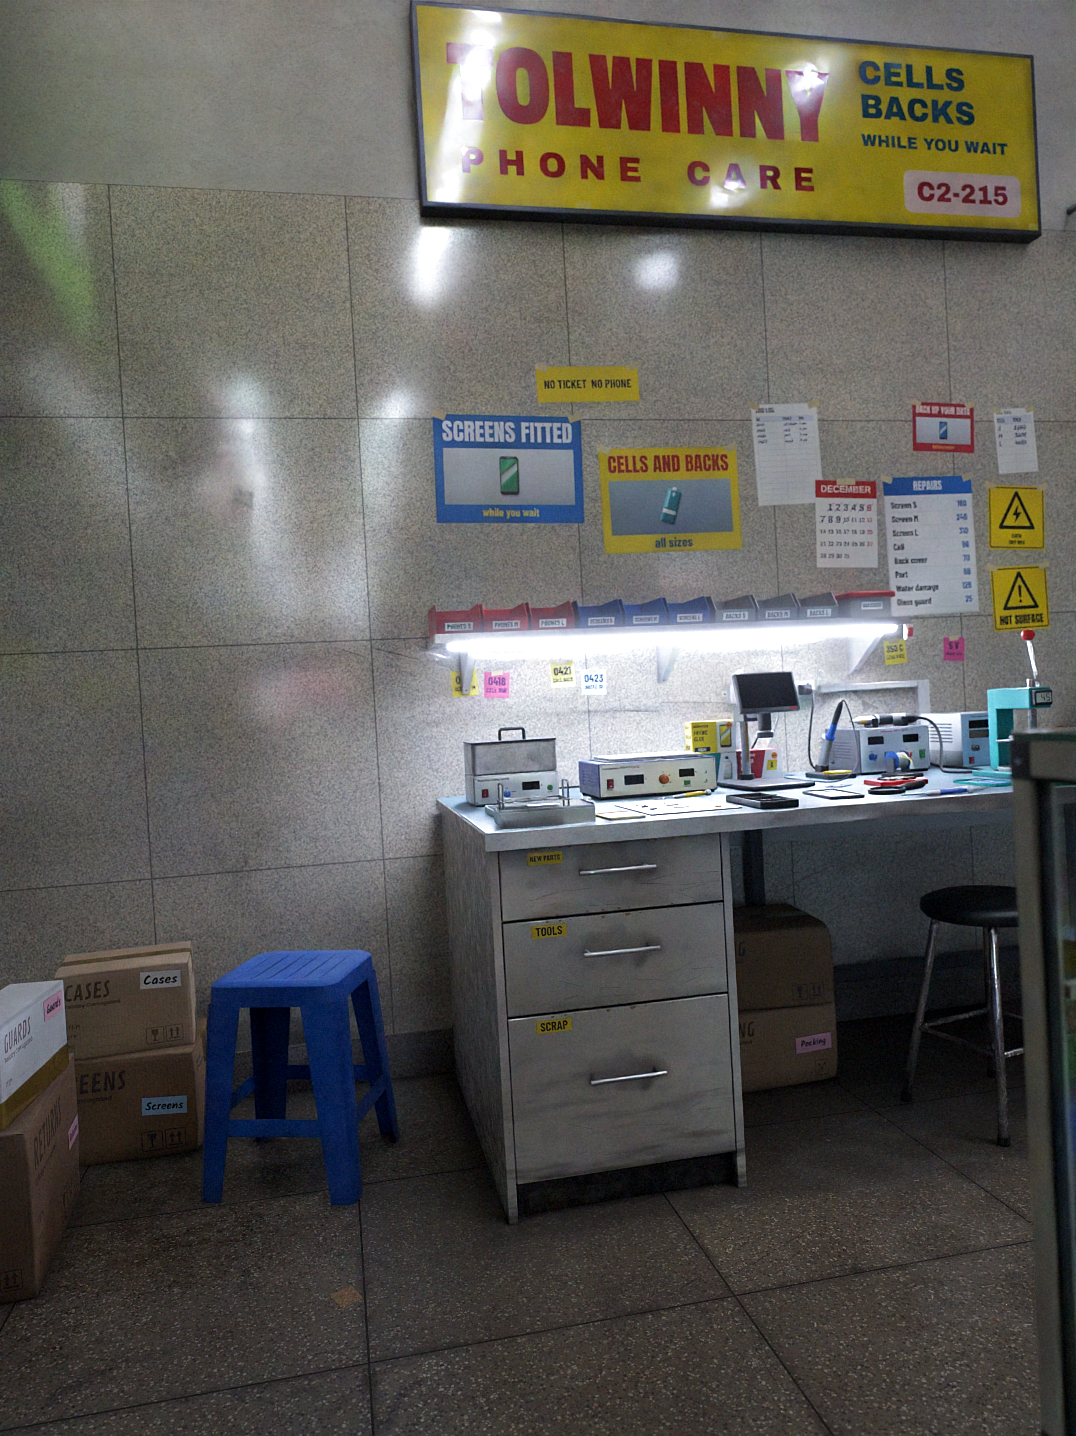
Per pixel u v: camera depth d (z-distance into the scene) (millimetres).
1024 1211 1878
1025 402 3135
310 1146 2336
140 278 2603
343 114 2705
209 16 2633
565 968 1951
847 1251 1777
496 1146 2042
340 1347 1585
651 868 1945
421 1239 1896
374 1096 2228
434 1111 2501
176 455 2624
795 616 2755
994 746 2501
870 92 2954
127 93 2594
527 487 2813
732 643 2942
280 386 2676
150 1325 1671
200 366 2635
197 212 2631
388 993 2745
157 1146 2319
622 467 2869
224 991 2101
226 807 2656
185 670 2632
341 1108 2058
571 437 2838
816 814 2022
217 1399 1479
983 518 3107
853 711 3022
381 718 2737
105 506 2590
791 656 2980
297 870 2694
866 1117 2327
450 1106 2527
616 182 2798
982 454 3105
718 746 2665
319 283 2695
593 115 2784
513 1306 1668
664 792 2436
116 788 2600
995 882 3125
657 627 2663
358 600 2722
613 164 2796
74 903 2581
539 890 1940
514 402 2805
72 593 2575
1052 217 3150
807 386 2985
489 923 1957
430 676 2763
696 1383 1456
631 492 2875
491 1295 1703
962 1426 1343
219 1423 1428
